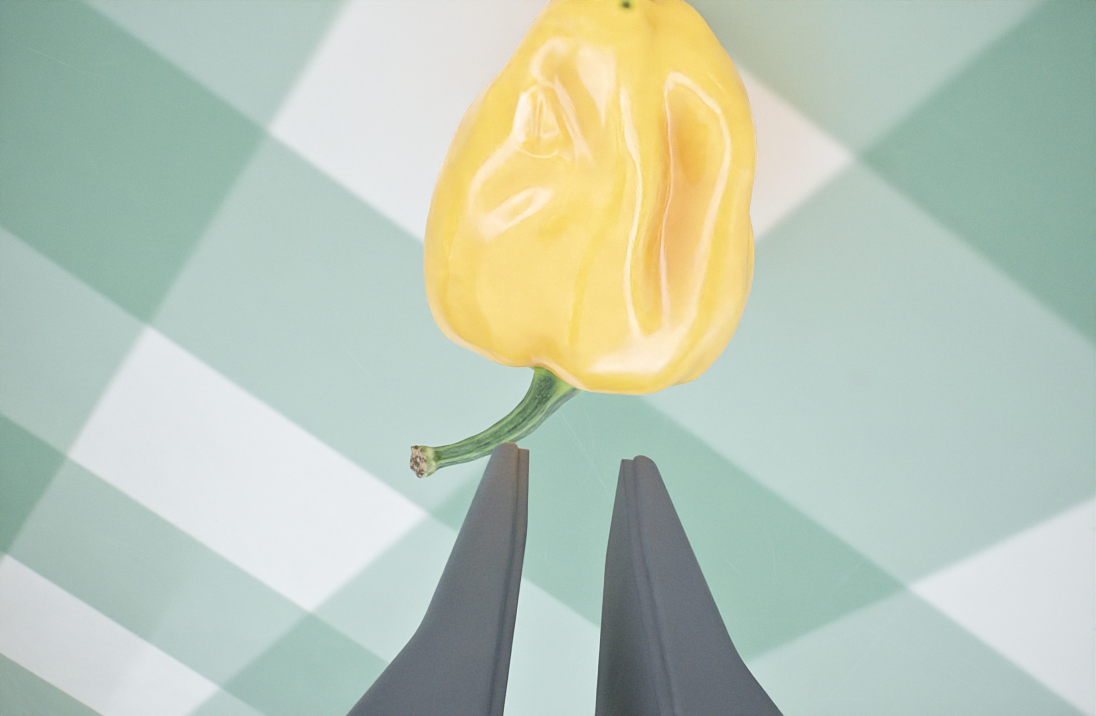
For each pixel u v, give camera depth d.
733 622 0.271
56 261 0.265
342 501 0.289
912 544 0.236
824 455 0.228
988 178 0.181
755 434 0.231
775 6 0.174
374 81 0.206
